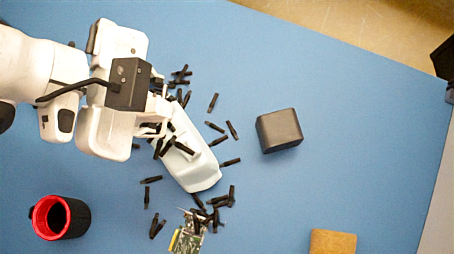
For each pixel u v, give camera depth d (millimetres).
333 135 916
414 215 869
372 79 953
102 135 522
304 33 984
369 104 937
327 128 921
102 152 513
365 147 910
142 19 992
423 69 1836
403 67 963
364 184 887
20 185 880
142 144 908
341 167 897
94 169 892
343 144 911
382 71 959
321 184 887
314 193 882
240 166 897
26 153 900
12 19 993
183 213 869
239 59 964
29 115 924
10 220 859
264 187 885
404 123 925
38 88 439
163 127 586
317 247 776
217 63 961
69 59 461
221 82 948
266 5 1916
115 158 531
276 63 962
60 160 897
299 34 983
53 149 903
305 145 910
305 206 874
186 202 875
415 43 1871
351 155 904
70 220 735
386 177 892
